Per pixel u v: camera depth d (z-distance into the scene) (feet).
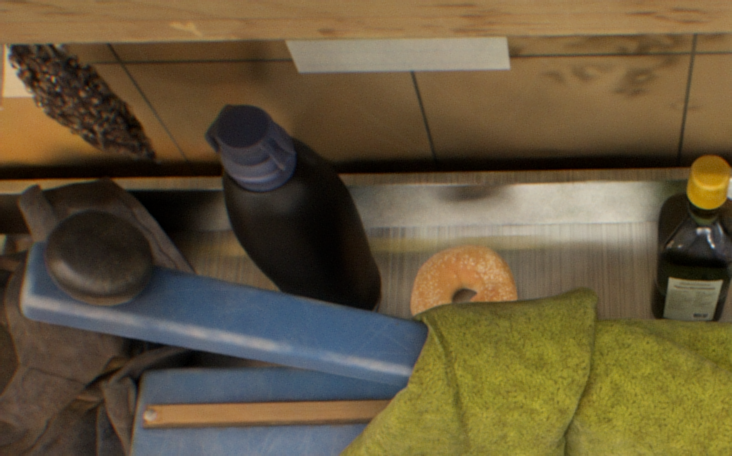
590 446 2.068
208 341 1.697
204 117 2.362
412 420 1.927
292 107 2.336
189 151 2.487
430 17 0.973
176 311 1.664
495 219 2.584
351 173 2.598
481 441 1.976
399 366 1.857
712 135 2.486
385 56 2.172
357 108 2.346
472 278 2.487
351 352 1.811
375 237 2.599
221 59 2.174
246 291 1.739
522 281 2.561
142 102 2.303
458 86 2.282
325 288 2.195
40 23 0.965
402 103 2.333
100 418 2.328
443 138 2.466
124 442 2.245
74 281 1.482
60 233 1.486
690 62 2.226
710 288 2.295
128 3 0.944
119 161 2.519
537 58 2.200
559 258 2.584
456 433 1.999
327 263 2.114
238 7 0.953
